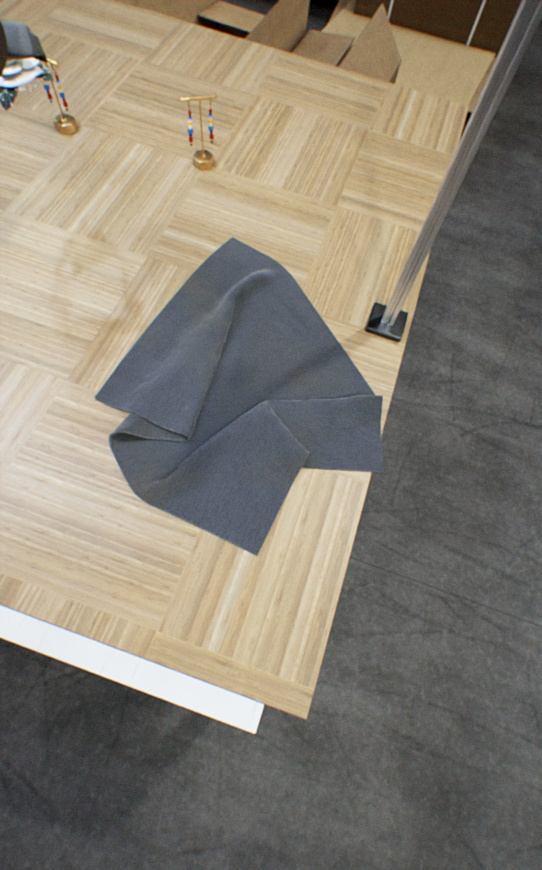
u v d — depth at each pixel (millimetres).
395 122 1003
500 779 1230
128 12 1084
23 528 562
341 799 1176
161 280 749
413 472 1590
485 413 1724
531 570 1484
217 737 1206
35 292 714
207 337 688
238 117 954
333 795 1178
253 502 602
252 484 613
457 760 1238
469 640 1373
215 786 1161
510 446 1674
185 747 1189
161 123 921
